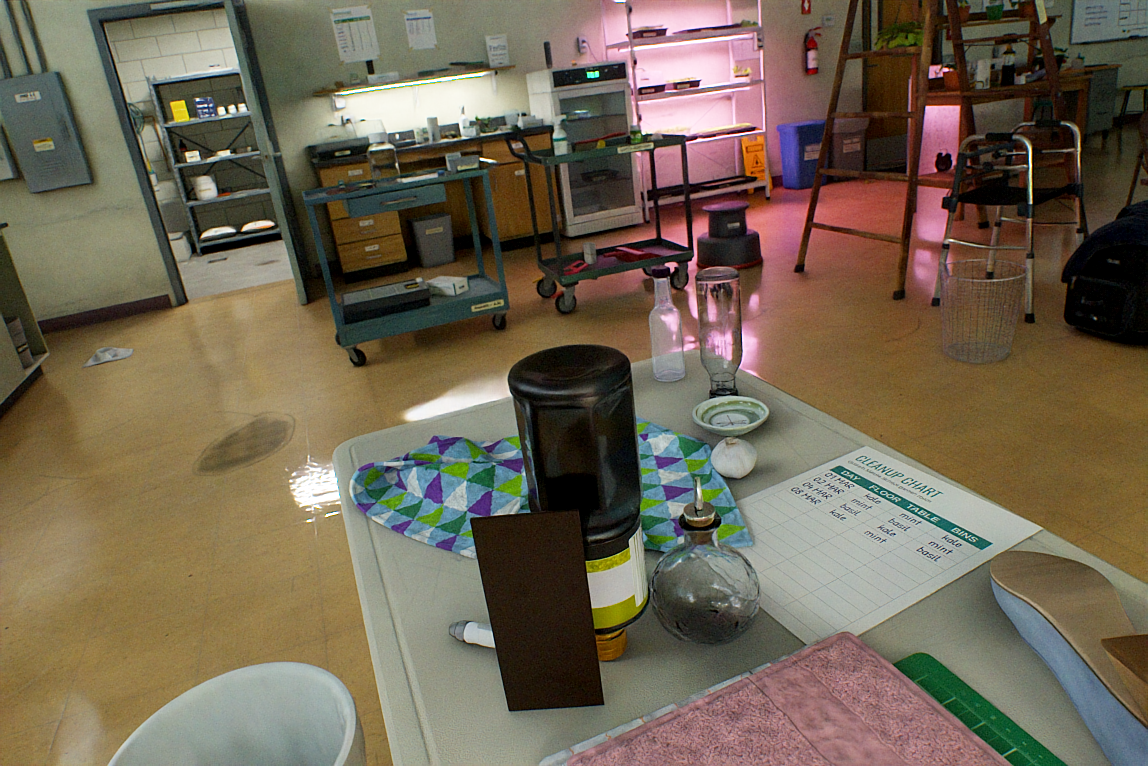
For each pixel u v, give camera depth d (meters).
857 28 6.900
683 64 6.406
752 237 4.432
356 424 2.987
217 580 2.066
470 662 0.607
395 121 5.723
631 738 0.496
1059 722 0.477
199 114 7.355
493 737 0.532
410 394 3.221
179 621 1.908
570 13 5.932
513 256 5.614
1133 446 2.098
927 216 5.167
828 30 6.798
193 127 7.703
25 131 4.785
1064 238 4.229
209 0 4.989
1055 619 0.492
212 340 4.487
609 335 3.617
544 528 0.490
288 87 5.381
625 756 0.481
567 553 0.497
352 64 5.486
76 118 4.962
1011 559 0.593
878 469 0.800
